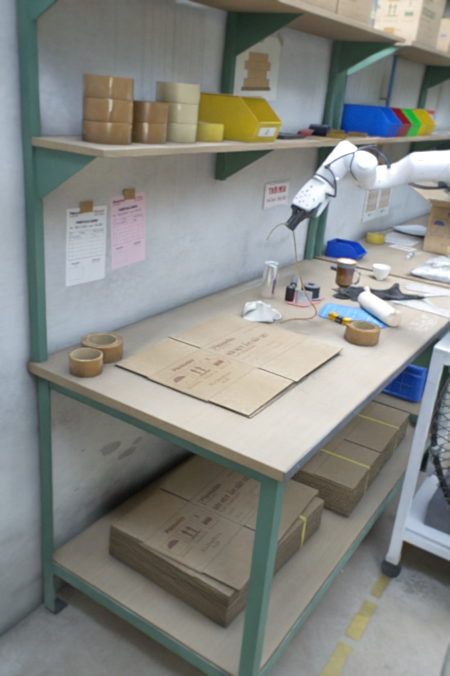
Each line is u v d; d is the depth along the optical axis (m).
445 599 2.126
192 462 2.198
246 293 2.344
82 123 1.418
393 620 2.020
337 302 2.332
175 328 1.943
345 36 2.375
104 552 1.914
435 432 0.934
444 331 2.341
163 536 1.826
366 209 3.434
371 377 1.717
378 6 2.591
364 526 2.138
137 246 1.881
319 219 2.933
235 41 1.961
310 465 2.241
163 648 1.846
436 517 2.102
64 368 1.612
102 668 1.769
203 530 1.864
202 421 1.413
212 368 1.653
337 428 1.463
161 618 1.697
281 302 2.277
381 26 2.605
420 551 2.342
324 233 2.962
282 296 2.346
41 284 1.560
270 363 1.705
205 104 1.862
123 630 1.895
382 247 3.295
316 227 2.866
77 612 1.944
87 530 2.001
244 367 1.668
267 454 1.305
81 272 1.713
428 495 2.302
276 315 2.103
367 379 1.702
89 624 1.906
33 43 1.358
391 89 3.124
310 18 1.927
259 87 2.211
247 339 1.858
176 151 1.509
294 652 1.872
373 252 3.167
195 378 1.594
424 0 2.512
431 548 2.071
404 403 3.043
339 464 2.264
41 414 1.690
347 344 1.936
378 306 2.163
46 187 1.450
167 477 2.305
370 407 2.709
